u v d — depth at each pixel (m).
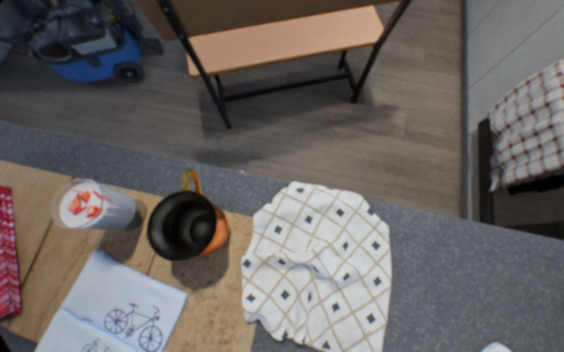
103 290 0.393
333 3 0.828
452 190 1.402
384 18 1.789
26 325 0.385
